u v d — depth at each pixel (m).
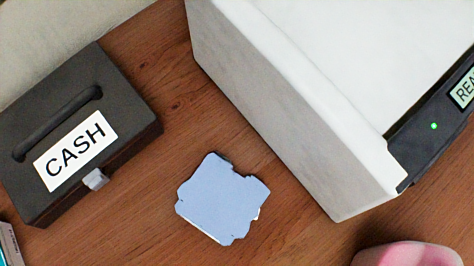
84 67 0.562
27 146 0.494
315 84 0.365
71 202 0.535
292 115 0.420
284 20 0.425
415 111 0.388
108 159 0.520
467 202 0.551
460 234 0.534
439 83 0.400
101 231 0.540
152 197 0.558
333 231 0.541
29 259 0.521
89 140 0.522
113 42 0.648
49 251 0.527
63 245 0.531
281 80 0.386
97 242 0.534
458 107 0.357
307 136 0.421
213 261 0.527
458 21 0.432
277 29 0.387
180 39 0.649
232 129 0.594
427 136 0.347
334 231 0.541
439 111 0.356
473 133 0.592
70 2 0.541
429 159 0.340
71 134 0.525
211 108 0.605
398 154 0.341
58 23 0.558
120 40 0.650
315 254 0.530
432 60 0.411
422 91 0.397
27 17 0.500
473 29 0.429
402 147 0.343
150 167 0.573
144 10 0.671
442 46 0.418
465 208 0.548
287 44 0.380
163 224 0.545
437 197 0.555
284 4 0.433
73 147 0.518
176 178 0.568
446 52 0.415
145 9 0.672
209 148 0.583
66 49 0.618
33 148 0.518
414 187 0.561
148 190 0.561
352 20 0.427
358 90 0.396
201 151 0.582
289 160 0.531
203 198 0.540
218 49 0.488
